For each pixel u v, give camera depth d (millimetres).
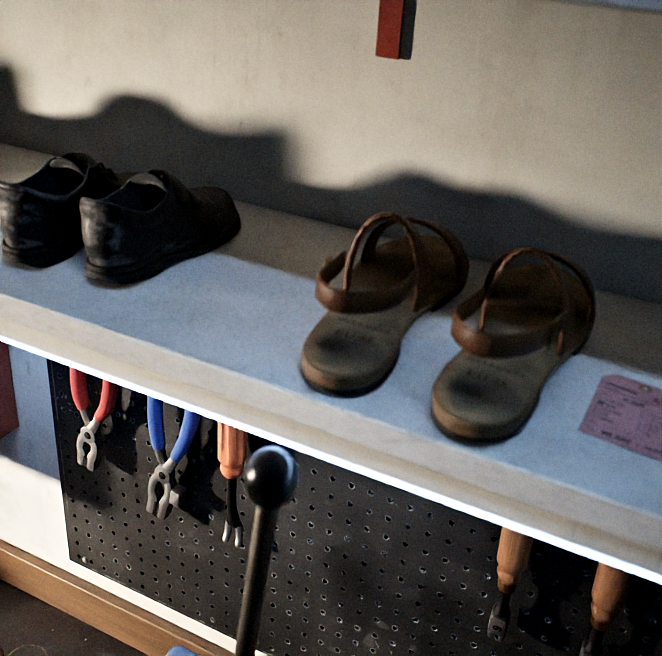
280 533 965
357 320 567
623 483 452
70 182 720
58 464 1112
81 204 605
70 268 651
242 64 772
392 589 917
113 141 879
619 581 730
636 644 797
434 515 849
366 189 763
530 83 660
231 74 782
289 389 513
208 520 1015
